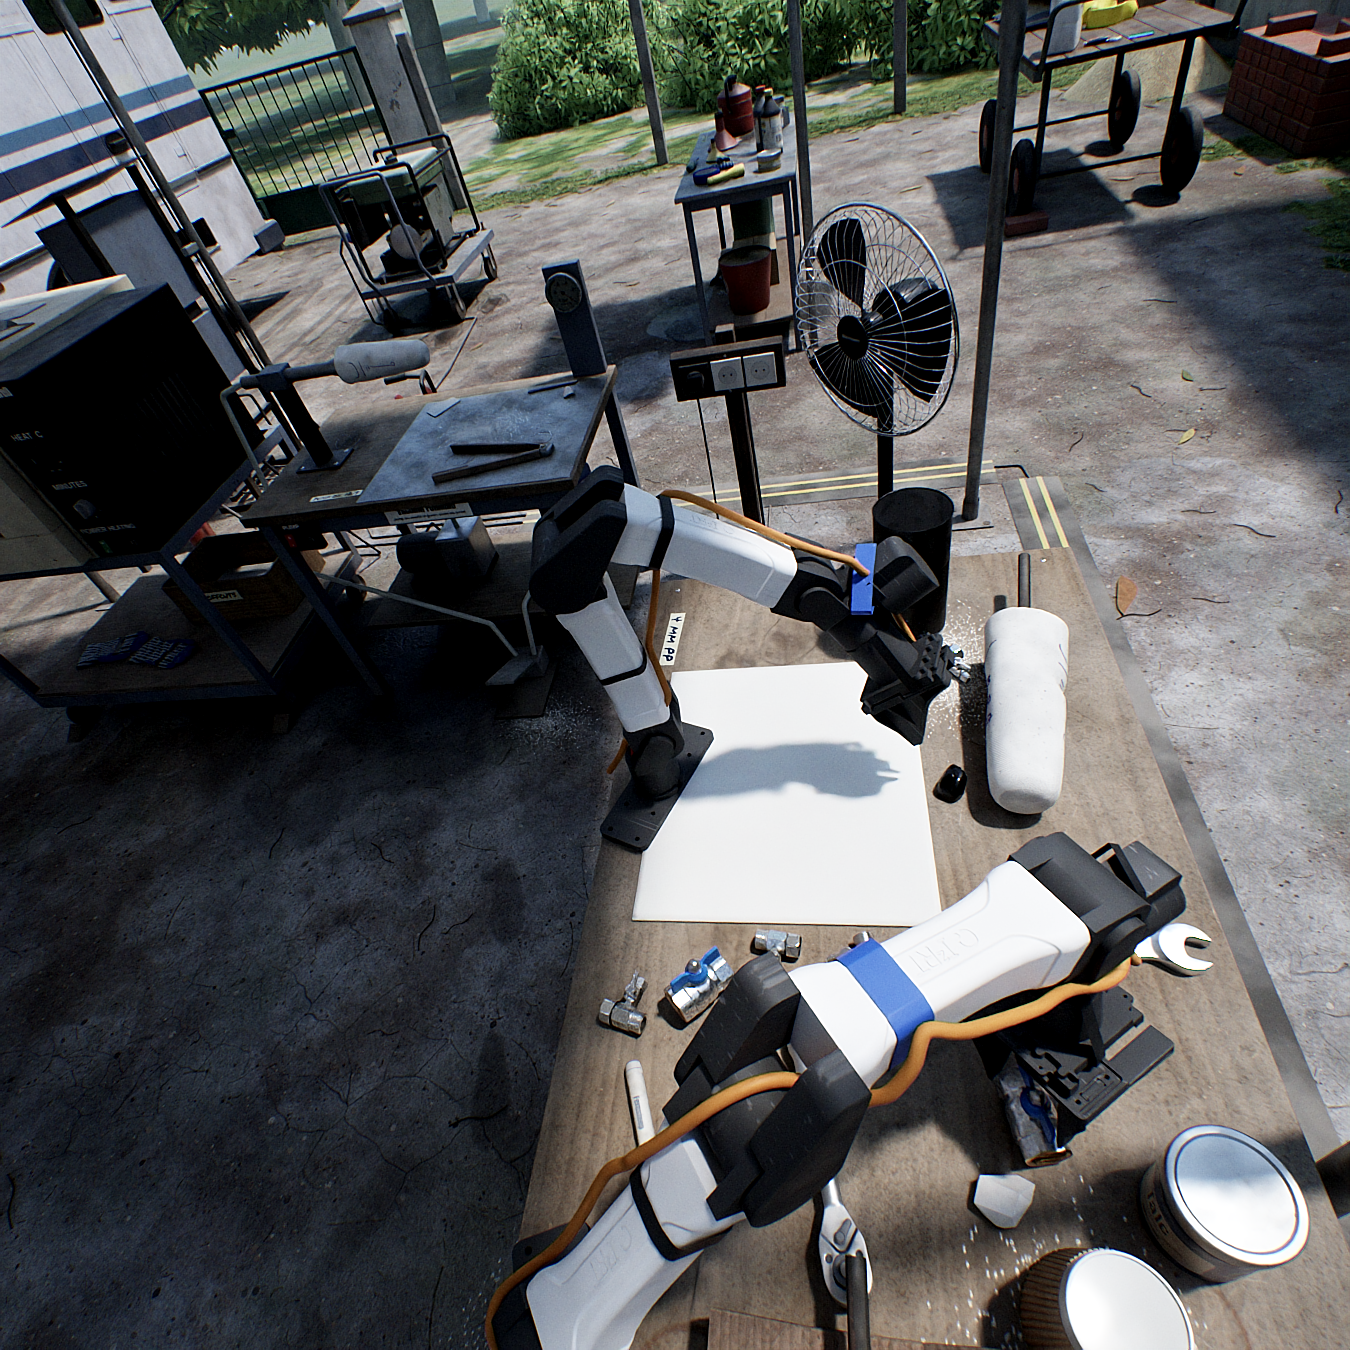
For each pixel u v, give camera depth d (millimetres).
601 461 3336
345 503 1959
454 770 2221
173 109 5342
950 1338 583
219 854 2184
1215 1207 529
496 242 6342
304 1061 1696
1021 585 1038
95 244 2908
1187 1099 656
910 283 1331
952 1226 629
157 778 2473
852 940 813
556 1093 767
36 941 2099
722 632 1196
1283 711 1795
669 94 9129
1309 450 2420
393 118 7025
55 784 2561
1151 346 3052
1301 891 1511
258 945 1937
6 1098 1785
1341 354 2745
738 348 2061
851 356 1424
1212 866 1576
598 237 5809
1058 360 3128
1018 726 860
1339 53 3847
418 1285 1359
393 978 1793
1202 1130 559
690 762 1009
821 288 4188
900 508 1043
